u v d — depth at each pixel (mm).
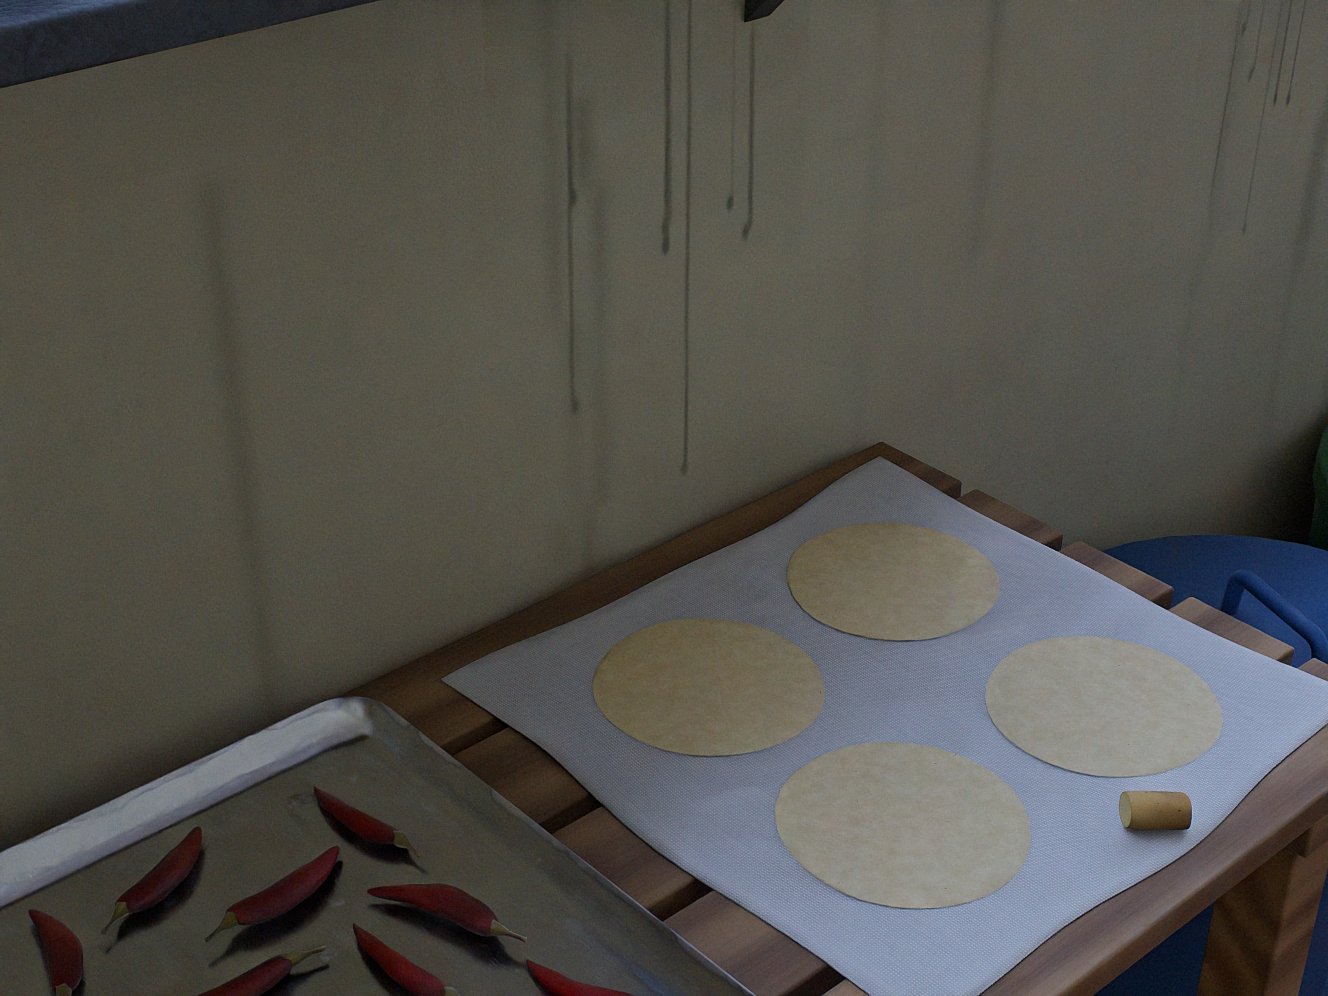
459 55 923
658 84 1016
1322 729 995
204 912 874
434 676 1029
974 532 1153
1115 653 1047
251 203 877
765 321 1147
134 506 898
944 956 853
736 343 1137
